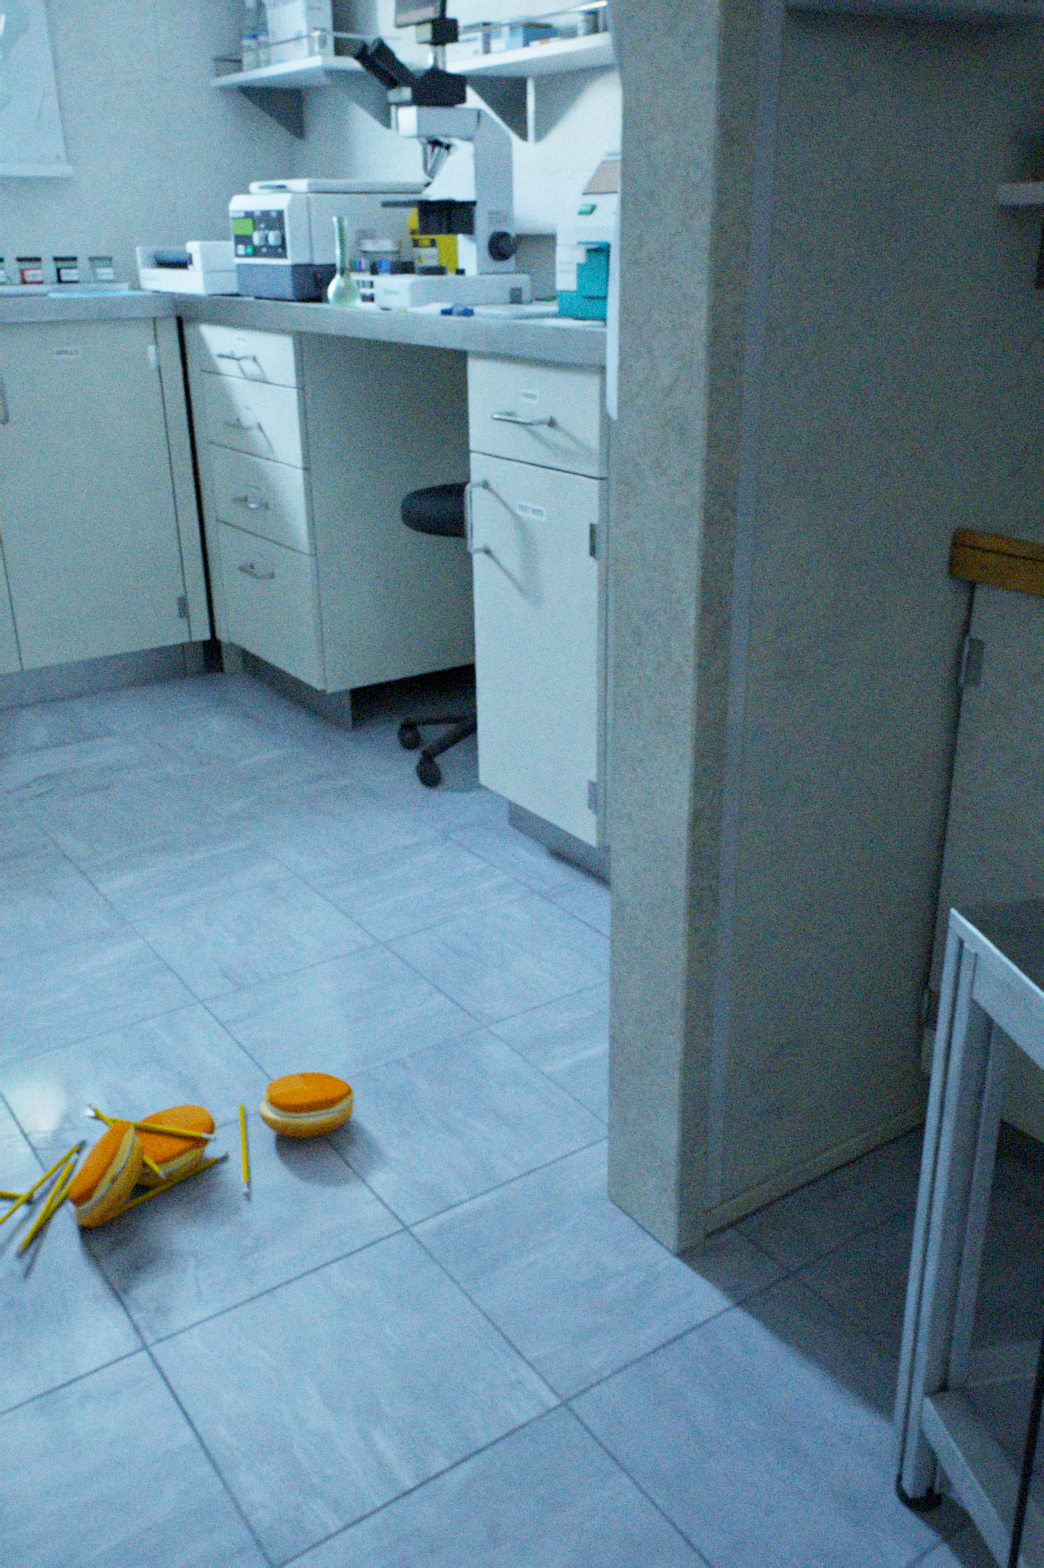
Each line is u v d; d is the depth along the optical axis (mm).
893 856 1536
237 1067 1866
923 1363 1150
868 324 1263
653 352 1207
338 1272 1498
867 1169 1649
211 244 3175
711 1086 1471
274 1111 1700
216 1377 1366
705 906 1365
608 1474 1255
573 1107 1770
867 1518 1212
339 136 3593
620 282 1223
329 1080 1755
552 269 2984
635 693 1340
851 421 1289
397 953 2152
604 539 2076
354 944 2181
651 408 1226
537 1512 1220
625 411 1256
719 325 1150
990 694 1458
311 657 3025
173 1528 1212
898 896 1564
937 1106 1081
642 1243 1534
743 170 1116
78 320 3057
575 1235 1547
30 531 3137
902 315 1284
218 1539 1201
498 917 2260
